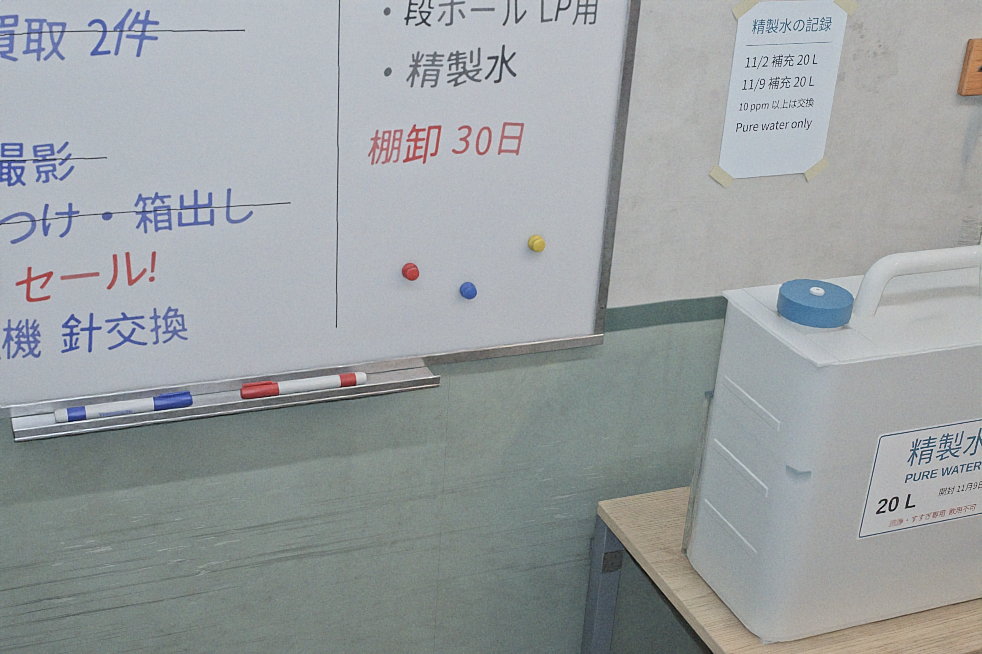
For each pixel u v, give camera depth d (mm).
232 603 1585
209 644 1597
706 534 1542
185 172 1331
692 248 1624
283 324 1444
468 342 1544
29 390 1365
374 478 1588
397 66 1370
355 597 1652
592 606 1754
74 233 1314
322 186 1394
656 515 1685
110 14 1241
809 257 1701
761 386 1403
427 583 1686
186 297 1388
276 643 1635
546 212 1511
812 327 1377
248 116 1332
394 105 1386
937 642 1488
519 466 1664
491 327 1548
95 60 1253
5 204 1277
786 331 1376
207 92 1306
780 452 1384
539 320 1569
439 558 1677
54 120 1262
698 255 1632
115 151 1296
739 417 1449
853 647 1470
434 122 1412
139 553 1508
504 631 1771
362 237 1436
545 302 1562
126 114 1285
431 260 1480
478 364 1576
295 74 1332
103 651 1544
